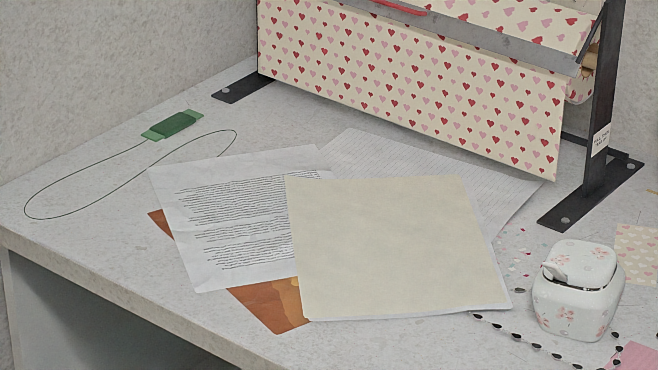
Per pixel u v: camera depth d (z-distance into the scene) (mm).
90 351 1917
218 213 1676
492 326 1486
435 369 1433
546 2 1668
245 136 1838
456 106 1736
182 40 1916
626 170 1766
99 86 1816
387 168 1771
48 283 1806
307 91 1947
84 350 1906
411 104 1779
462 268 1581
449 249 1614
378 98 1810
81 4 1743
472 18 1678
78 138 1816
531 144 1688
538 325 1498
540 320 1480
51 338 1845
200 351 2124
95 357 1930
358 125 1866
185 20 1907
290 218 1662
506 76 1671
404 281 1559
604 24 1592
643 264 1596
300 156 1793
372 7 1740
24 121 1730
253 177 1746
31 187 1726
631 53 1771
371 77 1803
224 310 1515
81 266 1587
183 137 1835
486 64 1682
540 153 1685
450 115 1747
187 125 1853
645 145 1814
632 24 1754
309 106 1910
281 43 1877
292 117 1883
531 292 1548
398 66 1768
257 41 1945
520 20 1649
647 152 1816
